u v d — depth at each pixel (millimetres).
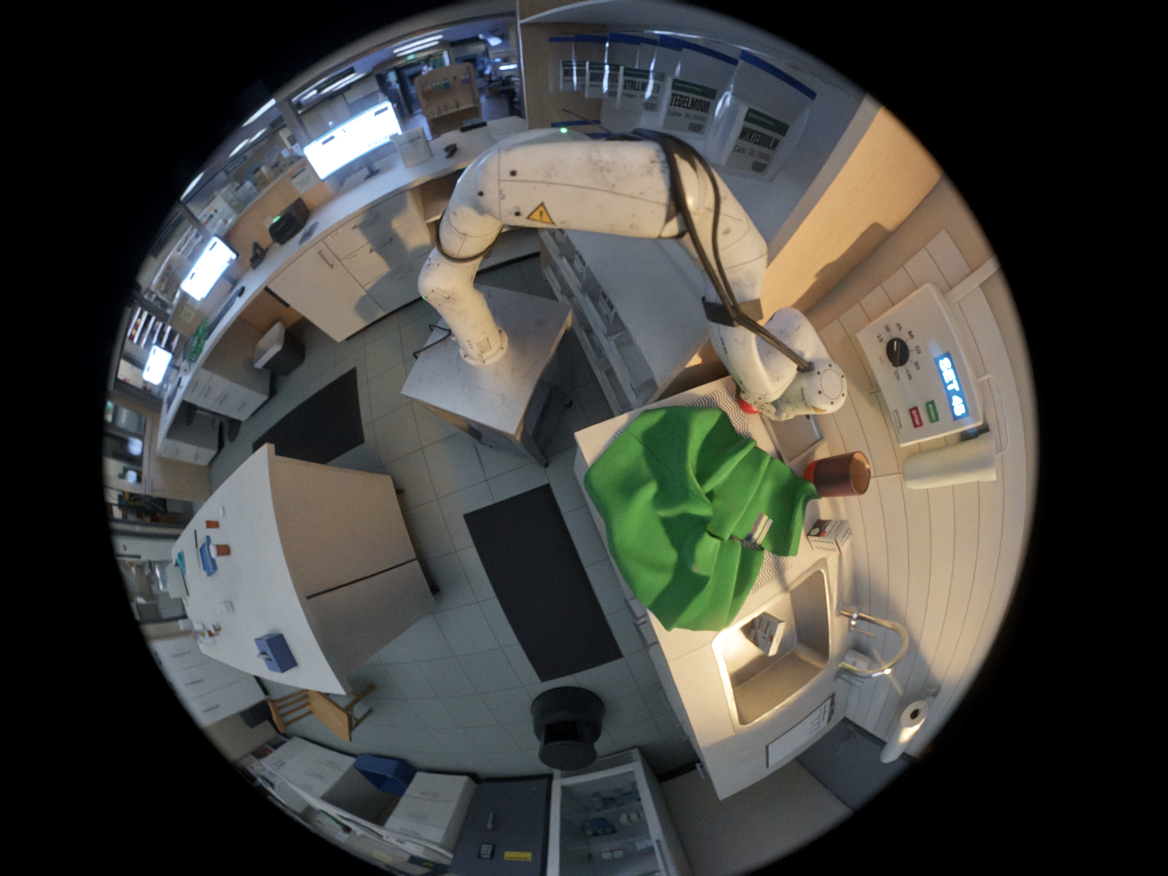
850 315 357
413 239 1103
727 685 455
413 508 1416
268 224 626
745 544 519
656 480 524
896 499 349
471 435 1151
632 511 511
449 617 1313
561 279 1514
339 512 849
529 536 1391
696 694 455
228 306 675
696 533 471
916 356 185
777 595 495
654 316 825
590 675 1262
